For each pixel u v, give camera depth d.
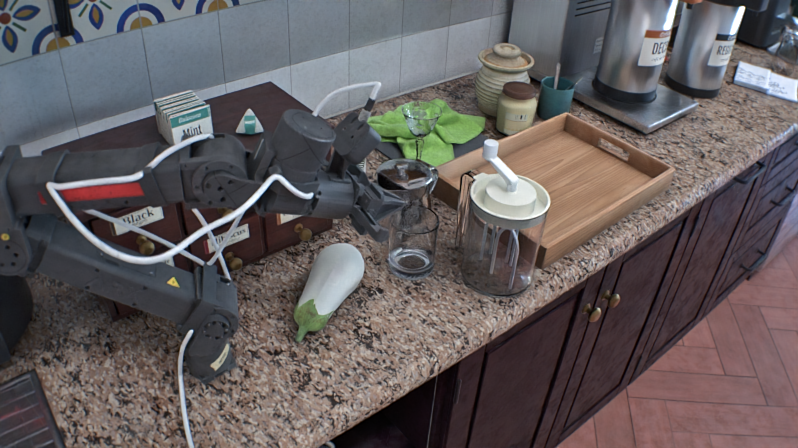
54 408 0.775
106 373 0.830
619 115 1.466
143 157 0.643
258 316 0.935
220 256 0.814
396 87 1.533
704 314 2.060
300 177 0.677
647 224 1.172
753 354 2.115
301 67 1.327
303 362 0.869
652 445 1.813
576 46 1.571
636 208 1.196
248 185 0.660
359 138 0.706
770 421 1.878
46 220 0.664
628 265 1.308
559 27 1.512
